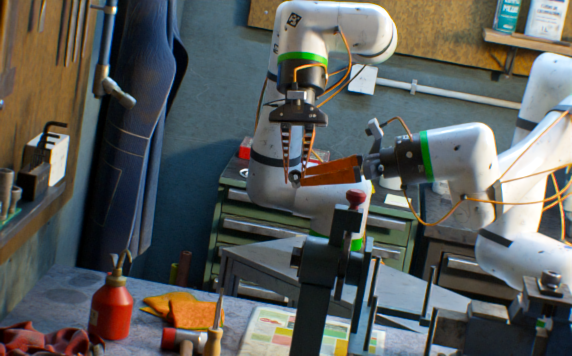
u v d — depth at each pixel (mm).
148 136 3238
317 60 2804
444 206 4103
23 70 2327
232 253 3453
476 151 2688
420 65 4258
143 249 3422
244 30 4282
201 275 4463
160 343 2607
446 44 4197
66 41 2541
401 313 2369
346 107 4305
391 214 3889
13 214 2187
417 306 3281
